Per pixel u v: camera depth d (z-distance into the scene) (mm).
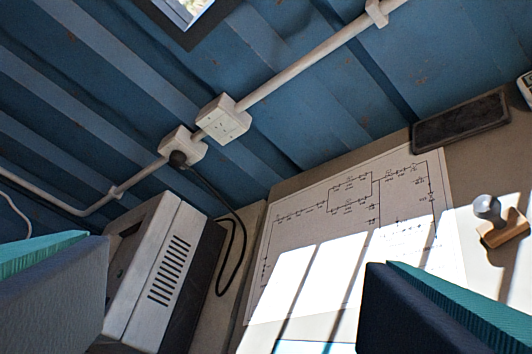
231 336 728
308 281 662
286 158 922
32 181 1279
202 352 814
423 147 633
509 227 448
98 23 735
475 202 444
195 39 666
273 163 948
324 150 819
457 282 473
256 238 944
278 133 810
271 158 934
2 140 1081
